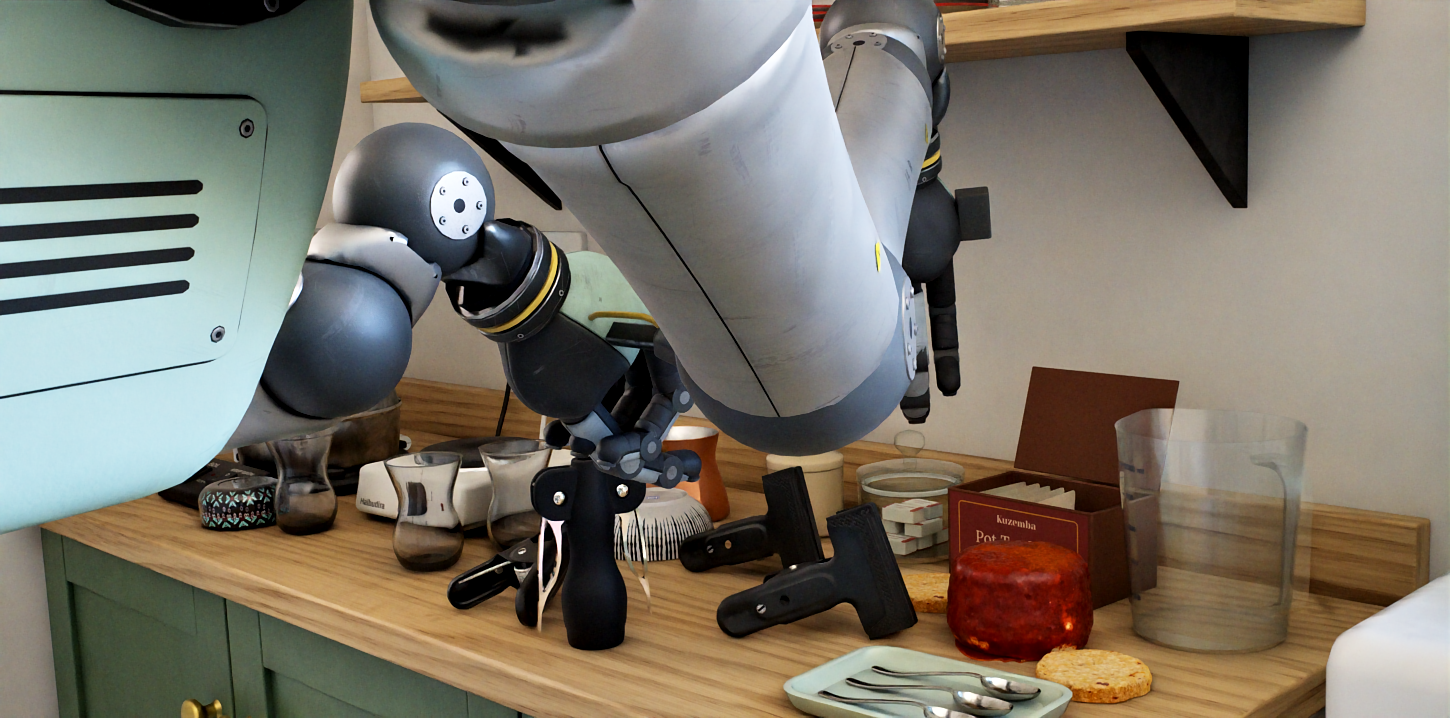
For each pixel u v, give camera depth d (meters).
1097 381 1.157
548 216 1.699
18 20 0.313
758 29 0.338
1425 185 1.018
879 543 1.007
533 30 0.328
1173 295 1.160
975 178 1.279
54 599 1.626
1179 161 1.143
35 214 0.326
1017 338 1.268
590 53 0.321
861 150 0.698
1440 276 1.018
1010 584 0.954
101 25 0.330
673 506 1.252
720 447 1.505
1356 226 1.054
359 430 1.540
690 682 0.946
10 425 0.343
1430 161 1.013
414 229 0.695
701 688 0.935
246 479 1.443
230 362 0.395
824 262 0.478
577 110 0.336
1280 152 1.087
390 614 1.116
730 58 0.338
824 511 1.282
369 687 1.166
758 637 1.029
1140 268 1.178
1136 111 1.164
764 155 0.399
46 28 0.319
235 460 1.731
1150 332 1.178
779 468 1.283
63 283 0.339
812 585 1.020
